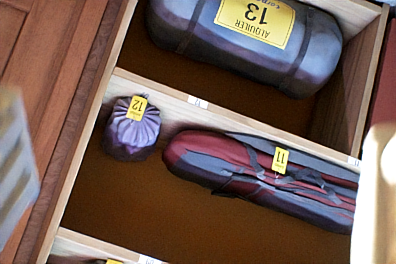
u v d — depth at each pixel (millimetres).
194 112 1851
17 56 2161
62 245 1713
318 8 2093
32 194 93
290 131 2262
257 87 2272
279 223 2171
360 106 1945
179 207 2103
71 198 2027
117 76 1783
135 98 1831
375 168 75
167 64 2212
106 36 2192
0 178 85
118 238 2032
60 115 2077
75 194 2033
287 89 2096
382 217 70
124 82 1802
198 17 1984
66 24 2229
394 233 68
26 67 2160
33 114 2128
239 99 2245
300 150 1882
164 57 2215
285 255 2150
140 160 2042
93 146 2083
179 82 2207
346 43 2216
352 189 1923
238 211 2147
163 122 1959
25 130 89
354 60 2105
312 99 2313
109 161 2084
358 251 72
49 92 2099
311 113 2293
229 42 1990
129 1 1840
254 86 2270
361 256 69
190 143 1874
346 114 2018
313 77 2039
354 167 1894
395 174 73
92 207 2036
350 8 2054
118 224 2043
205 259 2082
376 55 1999
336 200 1926
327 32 2031
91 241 1659
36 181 94
